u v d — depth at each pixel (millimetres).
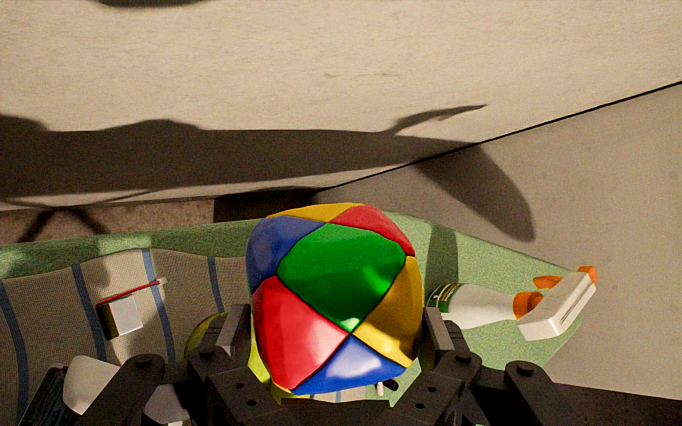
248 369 168
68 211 1313
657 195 846
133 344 520
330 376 206
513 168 1056
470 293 668
